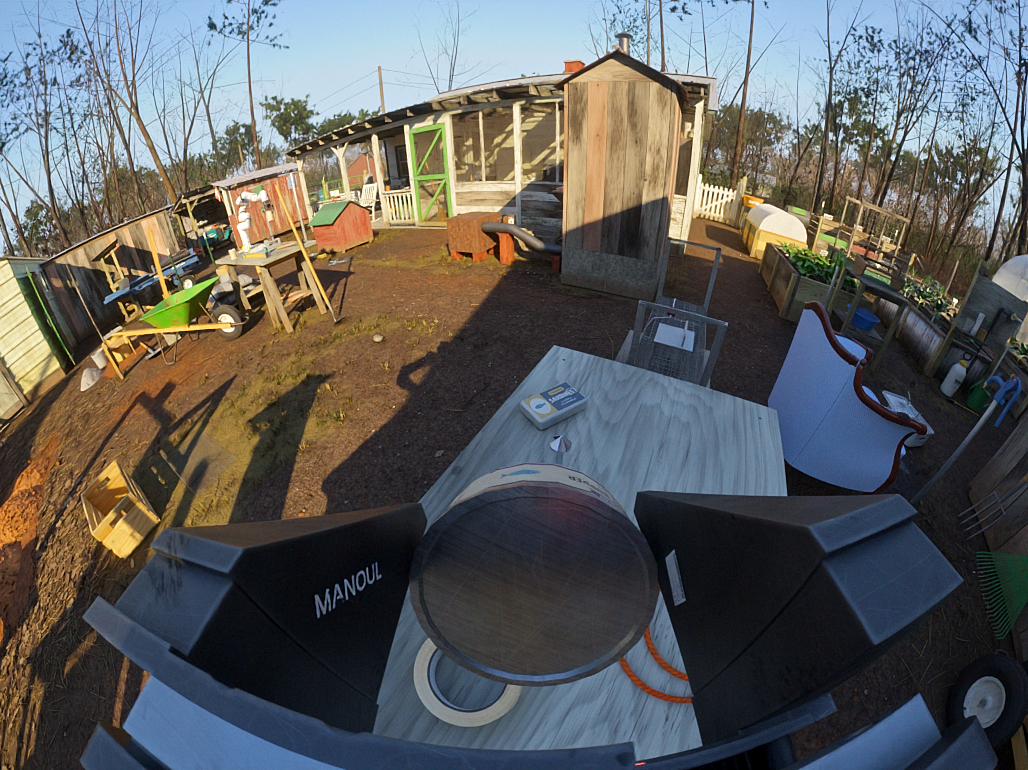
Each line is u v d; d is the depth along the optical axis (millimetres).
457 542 102
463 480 479
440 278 3664
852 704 500
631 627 98
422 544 102
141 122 8281
